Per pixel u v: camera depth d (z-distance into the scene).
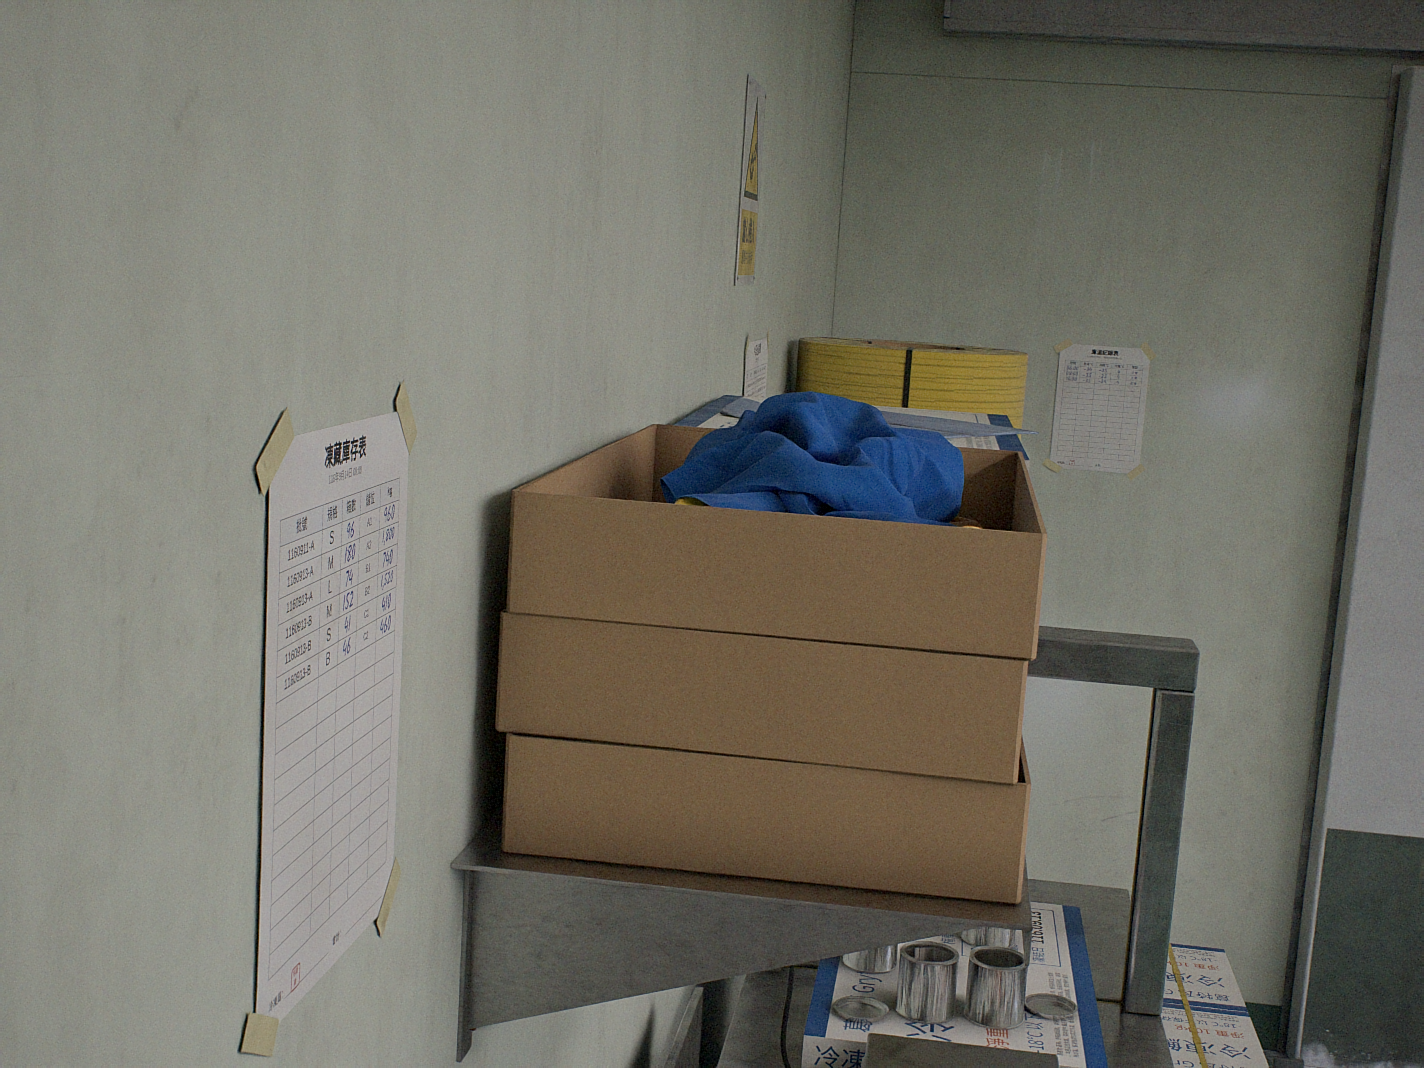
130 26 0.661
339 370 0.915
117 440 0.678
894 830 1.201
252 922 0.858
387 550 1.011
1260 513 4.242
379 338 0.973
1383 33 4.001
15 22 0.583
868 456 1.429
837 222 4.219
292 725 0.883
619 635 1.208
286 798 0.883
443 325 1.091
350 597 0.955
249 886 0.850
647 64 1.680
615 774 1.218
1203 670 4.313
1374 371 4.045
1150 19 4.064
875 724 1.189
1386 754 4.149
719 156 2.199
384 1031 1.091
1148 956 2.513
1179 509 4.266
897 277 4.279
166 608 0.733
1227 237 4.162
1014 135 4.195
